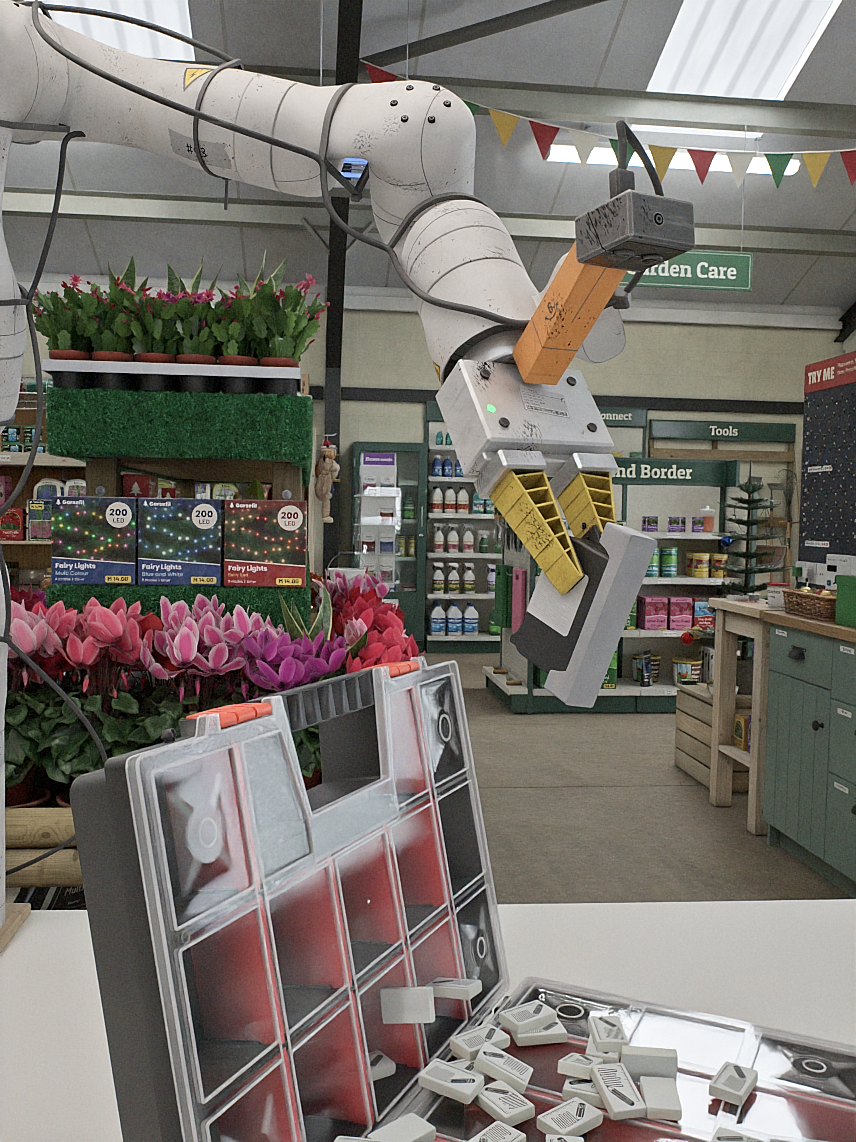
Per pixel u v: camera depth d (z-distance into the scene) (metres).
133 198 7.807
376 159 0.648
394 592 8.788
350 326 9.033
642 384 9.352
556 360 0.569
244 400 2.188
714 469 6.684
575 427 0.583
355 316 9.033
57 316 2.140
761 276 8.988
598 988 0.831
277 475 2.493
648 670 6.396
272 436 2.198
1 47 0.679
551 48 6.537
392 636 2.033
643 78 6.793
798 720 3.541
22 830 1.832
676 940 0.928
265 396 2.193
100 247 8.384
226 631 1.919
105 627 1.853
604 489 0.581
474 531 9.234
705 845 3.789
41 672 0.880
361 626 2.218
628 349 9.320
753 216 8.195
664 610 6.353
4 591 0.791
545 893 3.279
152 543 2.200
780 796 3.667
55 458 6.028
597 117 6.944
